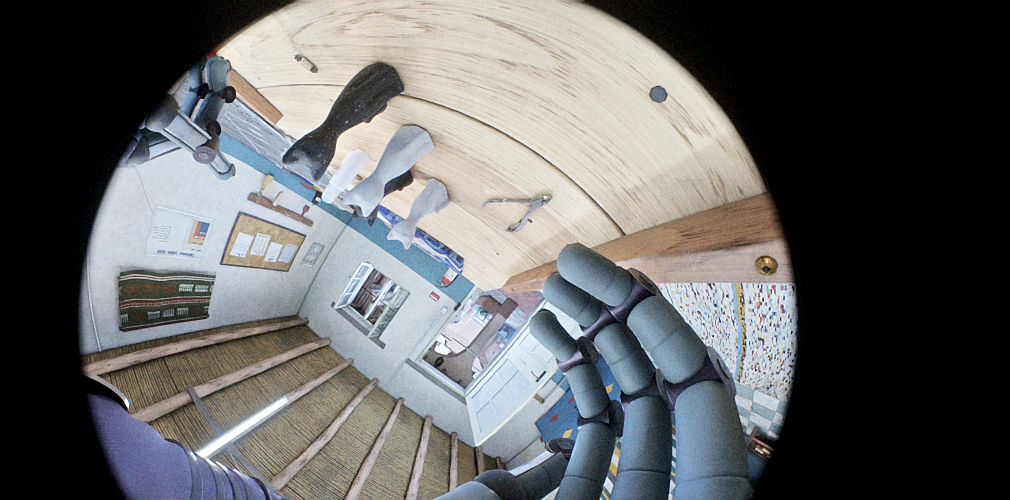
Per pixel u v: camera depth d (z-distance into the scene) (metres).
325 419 1.764
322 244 2.424
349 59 0.051
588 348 0.063
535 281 0.233
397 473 1.730
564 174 0.091
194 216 0.622
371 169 0.293
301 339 2.546
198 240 0.766
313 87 0.087
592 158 0.063
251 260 1.455
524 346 2.375
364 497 1.248
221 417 0.882
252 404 1.218
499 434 2.940
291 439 1.274
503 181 0.142
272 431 1.188
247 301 1.716
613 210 0.083
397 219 0.567
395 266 2.645
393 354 2.861
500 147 0.103
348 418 2.005
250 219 1.153
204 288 1.022
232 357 1.364
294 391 1.653
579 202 0.102
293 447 1.226
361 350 2.903
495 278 0.522
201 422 0.695
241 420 1.019
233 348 1.452
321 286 2.799
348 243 2.647
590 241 0.129
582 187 0.089
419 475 1.747
